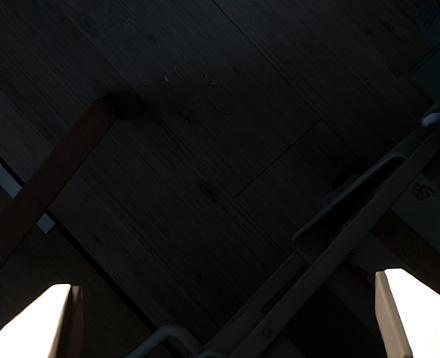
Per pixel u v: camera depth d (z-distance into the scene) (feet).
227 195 4.783
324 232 4.155
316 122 4.341
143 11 4.542
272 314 2.946
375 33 4.008
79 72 4.907
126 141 4.956
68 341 0.684
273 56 4.300
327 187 4.466
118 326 5.622
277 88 4.363
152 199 5.045
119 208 5.193
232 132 4.597
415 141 3.673
